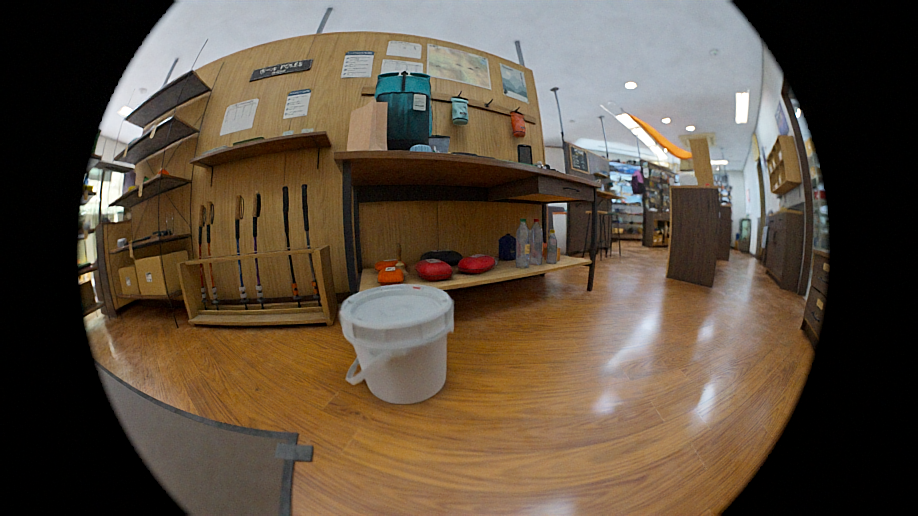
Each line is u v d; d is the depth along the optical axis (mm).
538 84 2243
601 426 312
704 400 198
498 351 724
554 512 139
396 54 1067
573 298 1173
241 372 420
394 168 821
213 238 787
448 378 587
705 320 541
